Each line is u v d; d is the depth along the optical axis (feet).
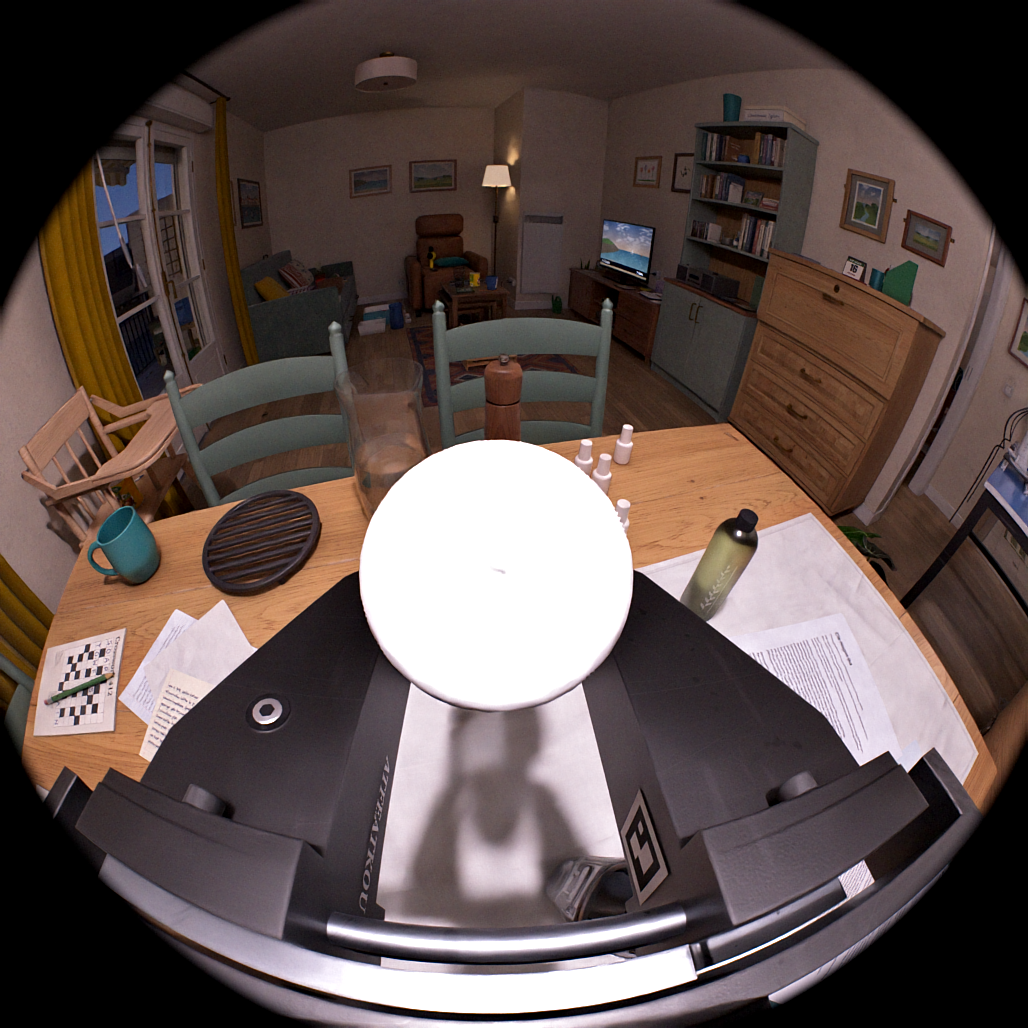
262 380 2.051
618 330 9.904
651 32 3.163
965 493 5.150
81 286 1.914
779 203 4.421
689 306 7.258
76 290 1.881
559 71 5.940
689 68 4.360
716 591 1.180
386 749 0.210
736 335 6.269
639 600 0.276
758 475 2.009
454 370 8.647
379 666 0.217
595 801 0.882
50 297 1.543
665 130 6.761
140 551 1.204
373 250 12.712
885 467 4.826
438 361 2.469
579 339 2.640
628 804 0.173
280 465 5.958
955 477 5.396
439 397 2.626
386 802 0.190
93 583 1.204
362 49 3.826
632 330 9.293
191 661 1.058
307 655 0.210
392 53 4.296
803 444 5.340
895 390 3.483
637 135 7.777
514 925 0.614
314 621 0.241
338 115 8.215
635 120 7.505
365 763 0.170
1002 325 3.062
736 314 6.095
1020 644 2.943
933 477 6.060
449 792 0.892
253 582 1.288
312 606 0.256
